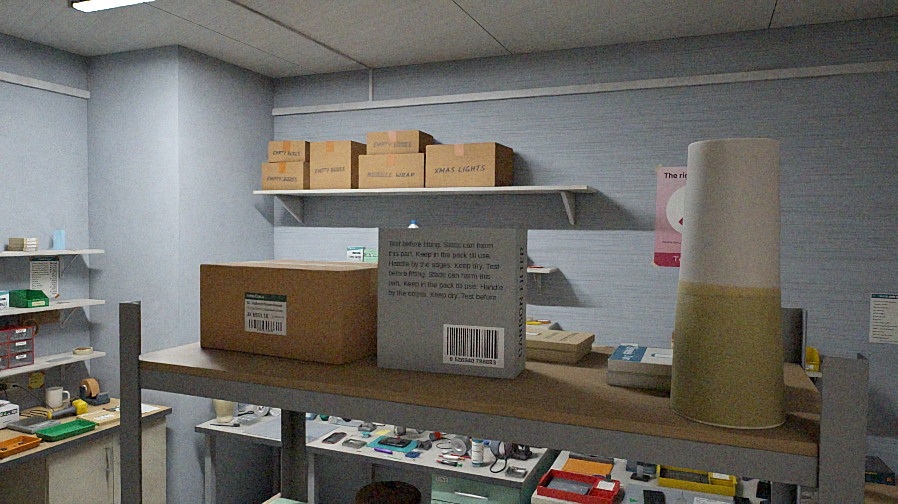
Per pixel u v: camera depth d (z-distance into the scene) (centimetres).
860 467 54.3
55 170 326.4
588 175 314.1
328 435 315.2
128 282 334.1
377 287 93.0
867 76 267.4
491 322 79.2
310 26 285.5
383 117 357.5
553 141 320.3
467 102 337.6
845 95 270.7
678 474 267.4
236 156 356.9
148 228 327.3
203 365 84.6
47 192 322.8
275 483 384.9
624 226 308.1
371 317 91.8
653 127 301.4
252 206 370.5
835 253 274.0
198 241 332.0
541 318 325.7
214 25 285.7
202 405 337.6
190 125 324.8
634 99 304.4
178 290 320.7
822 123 274.4
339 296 85.0
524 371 83.2
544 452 294.7
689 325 62.9
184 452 326.7
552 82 319.6
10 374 288.5
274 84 385.9
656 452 61.1
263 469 385.9
